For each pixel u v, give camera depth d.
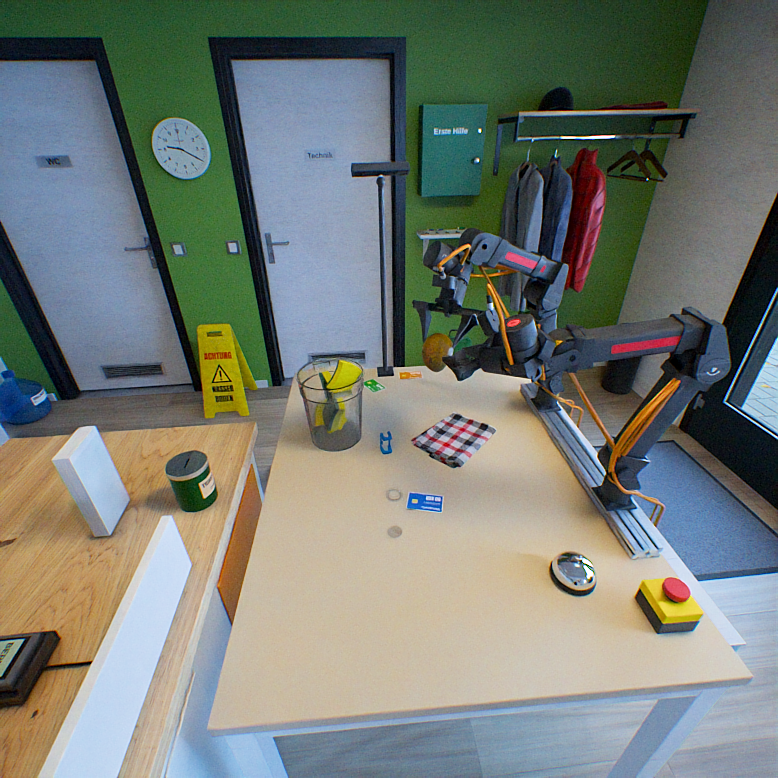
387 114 2.472
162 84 2.212
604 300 3.112
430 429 1.229
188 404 3.007
